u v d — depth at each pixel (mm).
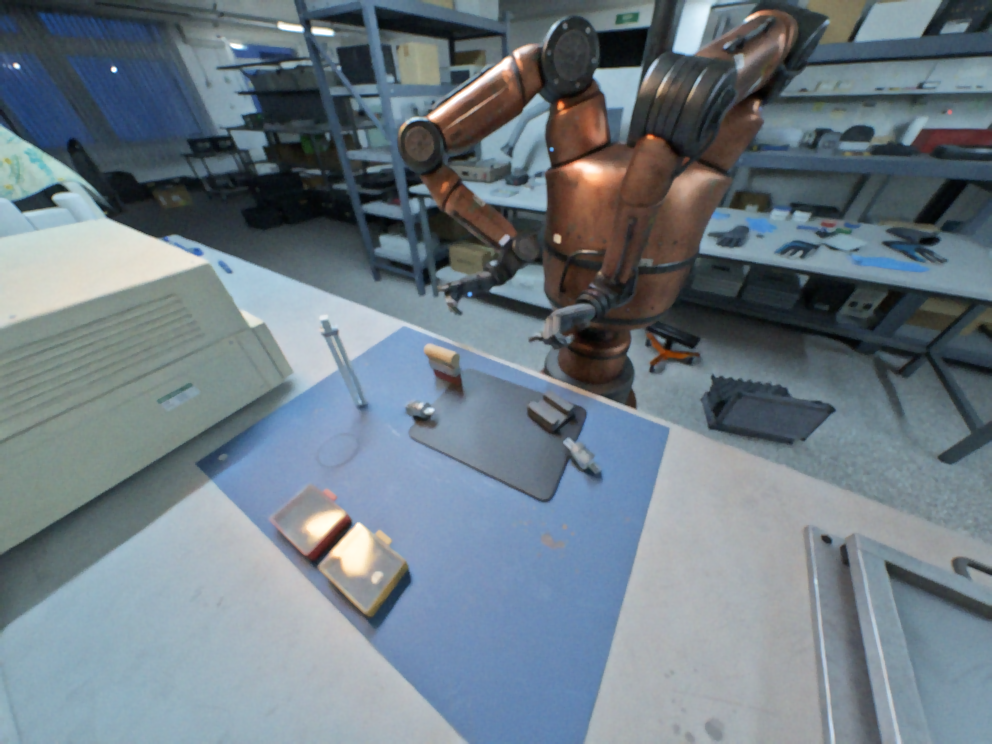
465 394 618
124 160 6005
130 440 471
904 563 349
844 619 340
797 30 476
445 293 707
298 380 668
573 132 642
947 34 1455
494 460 505
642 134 428
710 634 344
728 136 575
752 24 445
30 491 406
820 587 362
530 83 612
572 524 432
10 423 376
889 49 1459
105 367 424
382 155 2263
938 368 1696
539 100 2239
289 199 4343
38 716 308
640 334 2320
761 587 375
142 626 359
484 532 426
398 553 409
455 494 468
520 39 6283
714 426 1640
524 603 366
